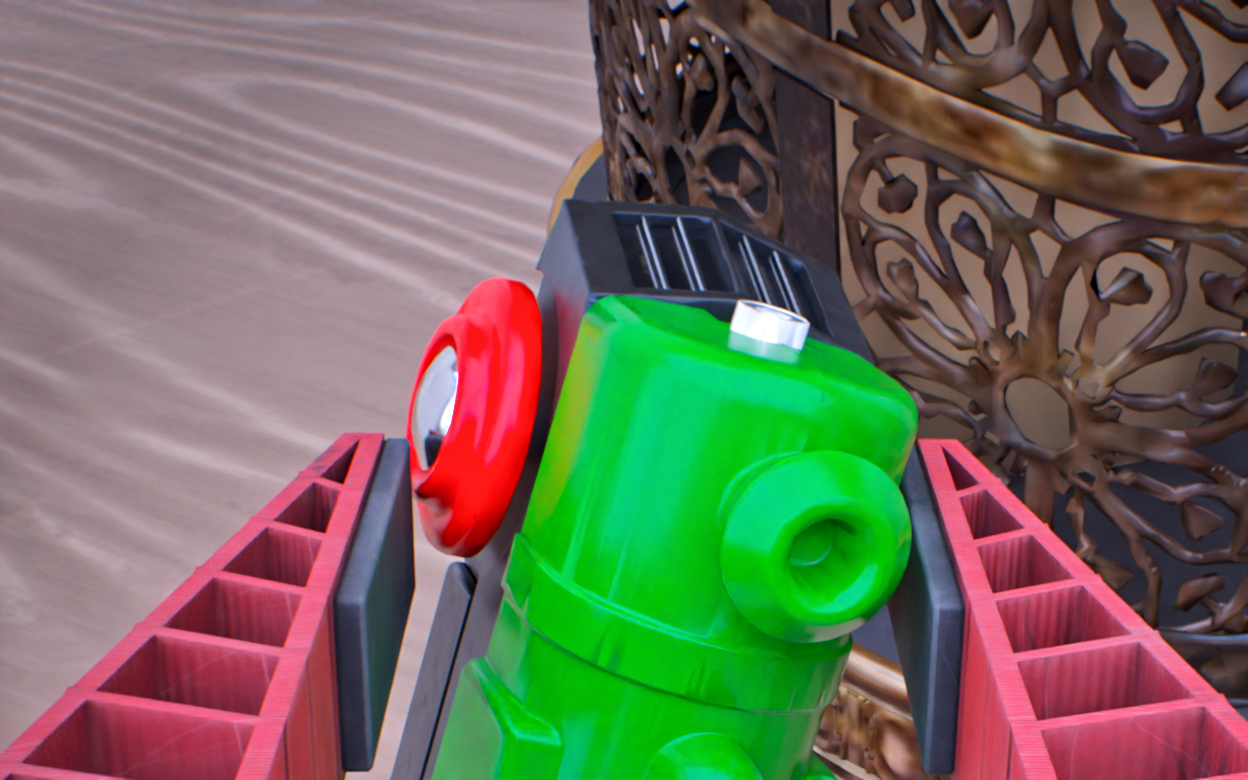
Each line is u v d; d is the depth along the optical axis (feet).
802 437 0.517
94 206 1.702
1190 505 1.069
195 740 0.433
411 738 0.627
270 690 0.442
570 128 1.745
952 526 0.537
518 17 1.866
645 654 0.530
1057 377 1.045
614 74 1.261
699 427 0.516
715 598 0.527
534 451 0.582
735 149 1.517
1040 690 0.473
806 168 1.077
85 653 1.369
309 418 1.514
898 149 1.025
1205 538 1.239
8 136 1.778
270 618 0.492
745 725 0.542
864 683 1.186
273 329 1.584
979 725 0.481
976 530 0.565
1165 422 1.274
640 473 0.524
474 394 0.569
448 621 0.613
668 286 0.561
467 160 1.720
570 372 0.552
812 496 0.494
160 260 1.649
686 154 1.184
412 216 1.672
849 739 1.233
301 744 0.450
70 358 1.572
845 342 0.582
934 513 0.551
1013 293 1.188
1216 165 0.938
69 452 1.501
